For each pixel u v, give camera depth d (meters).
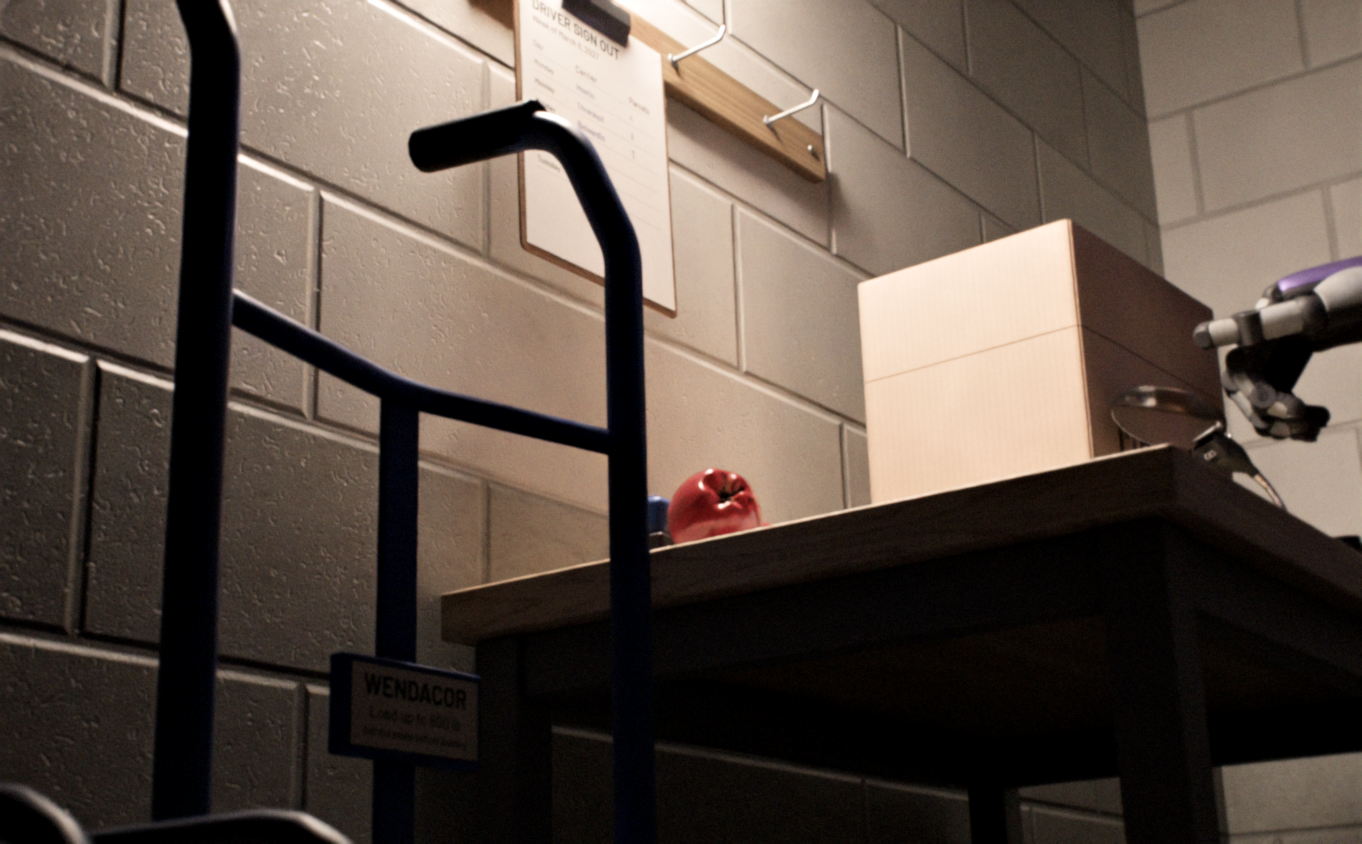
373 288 1.548
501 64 1.752
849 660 1.636
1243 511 1.257
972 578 1.263
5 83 1.288
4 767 1.182
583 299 1.783
